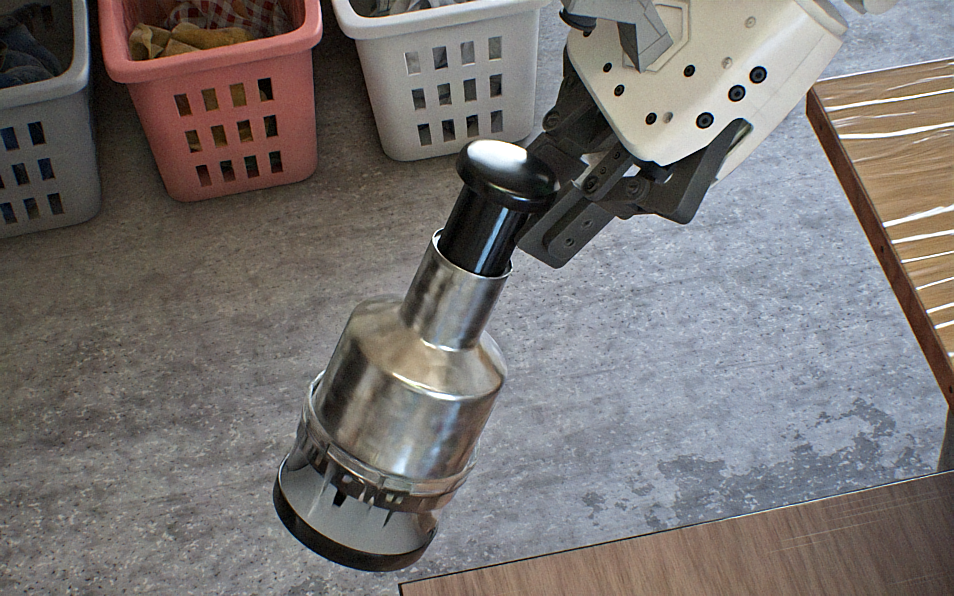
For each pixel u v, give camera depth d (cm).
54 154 244.9
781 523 122.9
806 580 119.6
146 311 243.4
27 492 223.7
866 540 121.3
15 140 248.3
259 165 253.8
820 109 112.8
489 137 258.0
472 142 86.7
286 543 215.5
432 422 88.9
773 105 81.8
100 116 272.0
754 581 119.9
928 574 119.0
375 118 255.8
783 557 121.0
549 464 220.5
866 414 221.7
